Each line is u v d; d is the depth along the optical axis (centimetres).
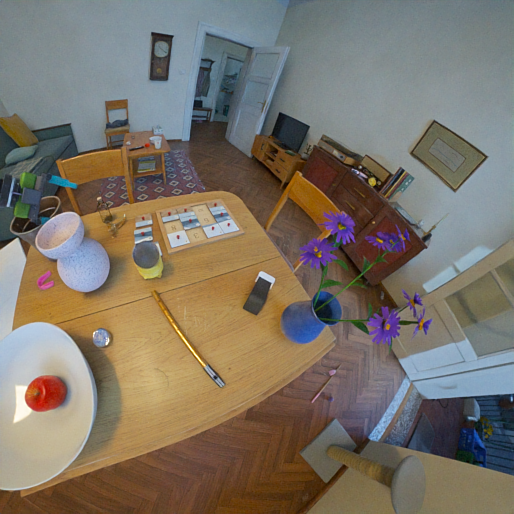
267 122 269.1
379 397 99.8
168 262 47.0
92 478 28.8
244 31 142.1
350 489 42.8
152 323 35.9
